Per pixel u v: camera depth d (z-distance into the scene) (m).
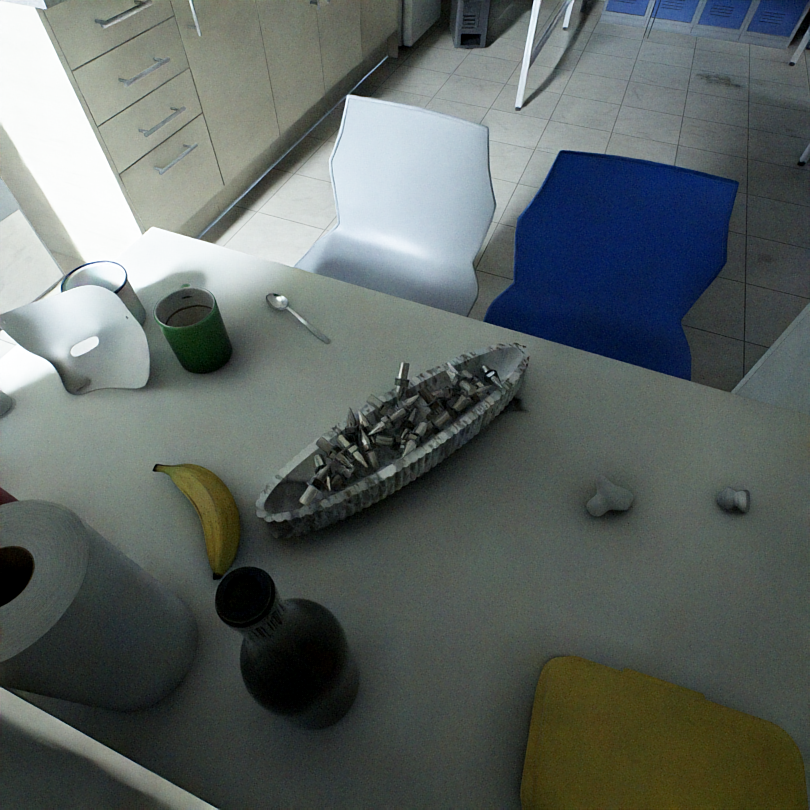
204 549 0.578
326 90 2.540
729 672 0.511
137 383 0.704
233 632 0.527
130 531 0.590
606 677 0.440
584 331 1.195
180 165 1.809
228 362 0.740
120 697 0.436
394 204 1.268
